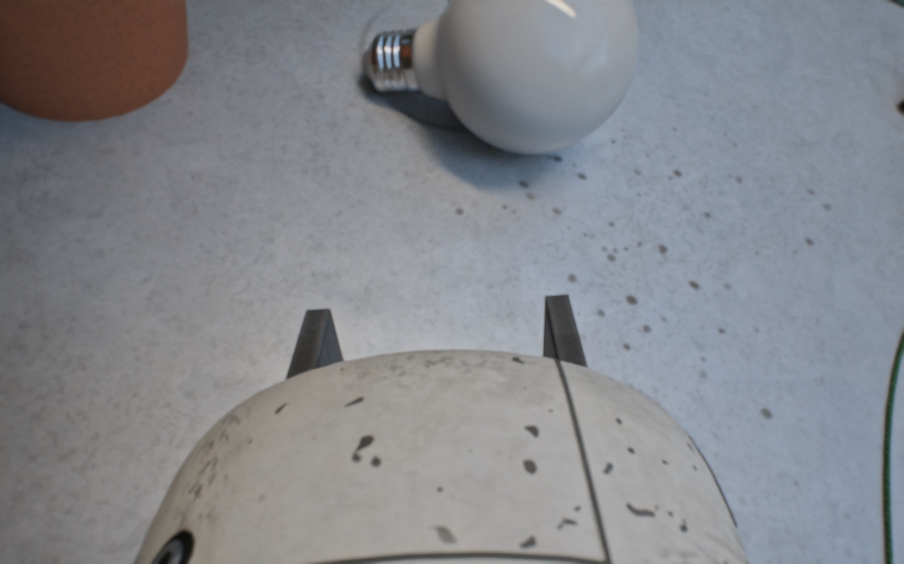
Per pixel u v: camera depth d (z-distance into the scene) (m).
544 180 0.258
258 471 0.060
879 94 0.334
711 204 0.272
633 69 0.219
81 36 0.188
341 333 0.209
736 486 0.214
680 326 0.239
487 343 0.219
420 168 0.247
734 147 0.291
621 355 0.228
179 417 0.186
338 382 0.068
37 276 0.196
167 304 0.201
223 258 0.212
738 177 0.282
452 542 0.050
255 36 0.261
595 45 0.199
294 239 0.221
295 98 0.250
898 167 0.310
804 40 0.343
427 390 0.064
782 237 0.272
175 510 0.064
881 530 0.218
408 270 0.225
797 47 0.338
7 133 0.217
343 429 0.061
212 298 0.205
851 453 0.229
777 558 0.205
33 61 0.191
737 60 0.322
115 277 0.202
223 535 0.056
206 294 0.205
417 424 0.060
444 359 0.070
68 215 0.208
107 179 0.217
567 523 0.053
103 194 0.214
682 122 0.292
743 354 0.239
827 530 0.213
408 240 0.231
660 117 0.290
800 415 0.232
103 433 0.180
